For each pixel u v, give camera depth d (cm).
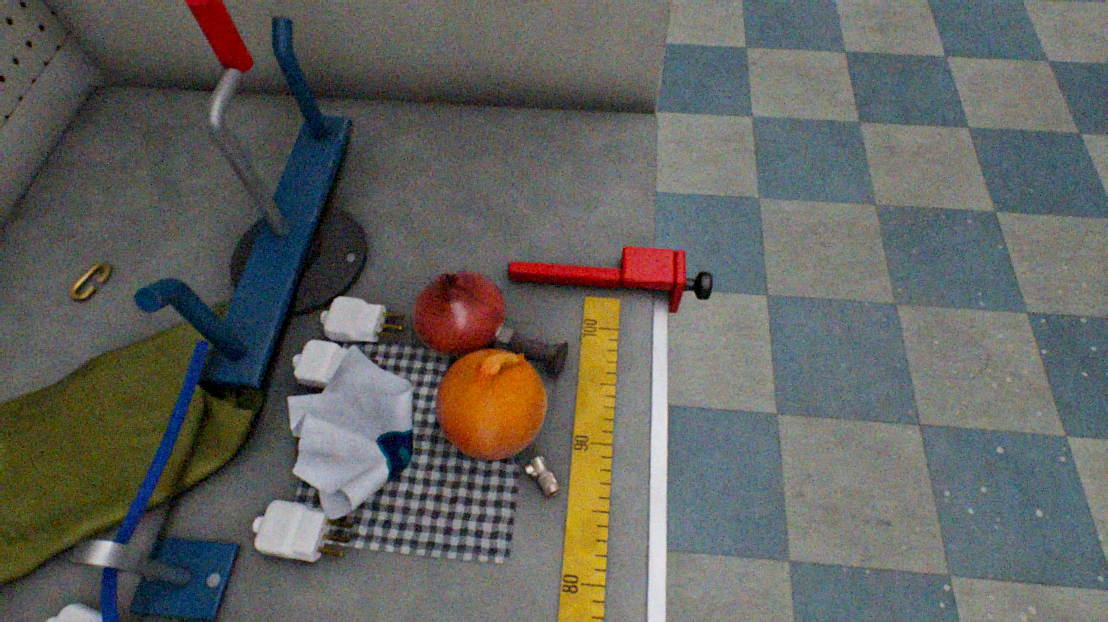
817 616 119.6
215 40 43.9
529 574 44.9
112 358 52.4
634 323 54.9
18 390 52.6
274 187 63.2
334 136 60.7
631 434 50.0
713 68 195.8
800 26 205.1
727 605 120.8
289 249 54.1
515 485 48.0
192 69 70.7
